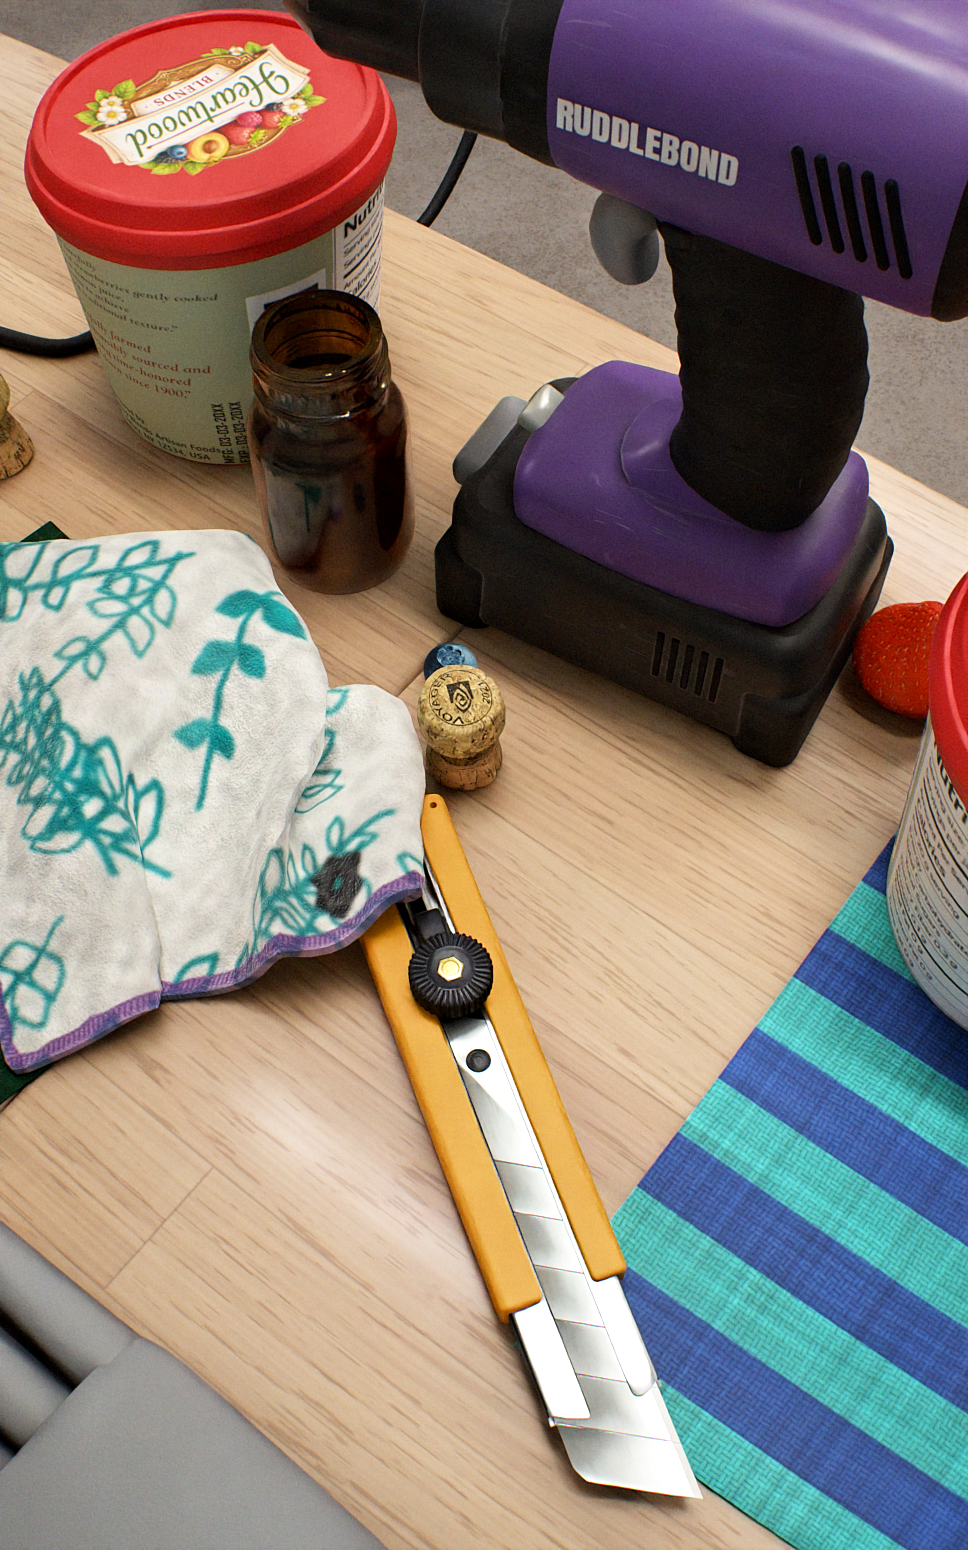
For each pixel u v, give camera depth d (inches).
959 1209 15.13
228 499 20.26
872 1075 15.92
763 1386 14.23
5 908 16.77
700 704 17.90
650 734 18.28
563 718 18.40
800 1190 15.28
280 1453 13.25
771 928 16.93
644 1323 14.58
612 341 21.81
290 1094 15.94
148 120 17.75
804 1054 16.06
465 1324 14.67
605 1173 15.48
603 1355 14.00
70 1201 15.30
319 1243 15.10
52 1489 12.79
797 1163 15.43
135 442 20.83
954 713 13.29
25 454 20.48
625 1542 13.52
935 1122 15.63
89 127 17.71
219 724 17.61
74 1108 15.84
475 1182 14.77
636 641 17.66
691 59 11.91
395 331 21.94
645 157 12.73
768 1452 13.88
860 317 14.54
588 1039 16.26
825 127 11.67
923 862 15.08
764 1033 16.19
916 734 18.26
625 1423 13.64
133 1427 13.12
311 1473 13.88
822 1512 13.56
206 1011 16.44
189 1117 15.80
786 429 15.06
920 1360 14.32
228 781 17.47
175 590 18.08
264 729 17.37
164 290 17.69
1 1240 14.37
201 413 19.63
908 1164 15.40
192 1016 16.41
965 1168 15.36
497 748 17.69
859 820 17.64
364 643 19.00
